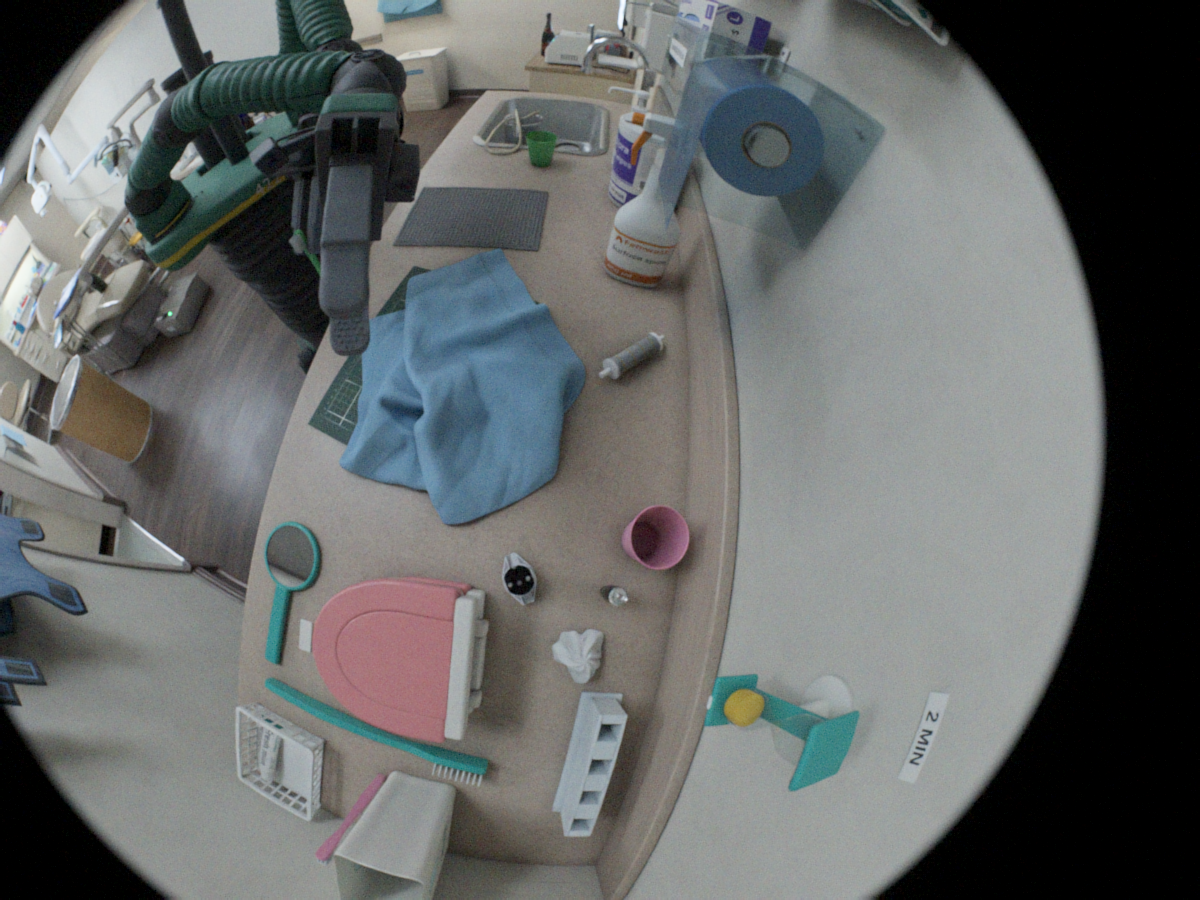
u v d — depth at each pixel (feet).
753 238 1.056
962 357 0.259
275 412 4.631
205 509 4.115
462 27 5.793
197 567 3.362
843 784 0.224
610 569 1.273
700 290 1.459
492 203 1.930
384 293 1.707
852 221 0.518
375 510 1.348
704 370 1.355
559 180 2.039
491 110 2.517
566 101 2.595
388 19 5.145
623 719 0.909
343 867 0.407
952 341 0.280
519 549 1.303
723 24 0.522
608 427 1.458
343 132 0.475
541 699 1.107
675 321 1.640
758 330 1.039
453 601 0.958
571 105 2.618
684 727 0.805
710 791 0.578
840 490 0.582
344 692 0.844
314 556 1.252
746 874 0.227
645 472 1.395
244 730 0.892
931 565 0.285
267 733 0.944
